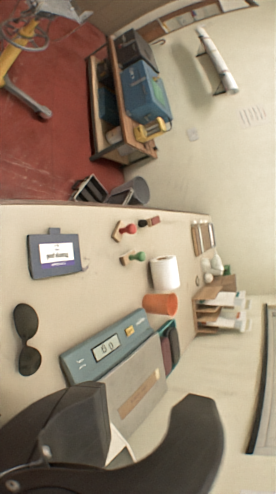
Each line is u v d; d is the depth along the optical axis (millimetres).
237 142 1332
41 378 296
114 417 343
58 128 1296
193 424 58
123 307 537
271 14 714
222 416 433
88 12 473
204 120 1443
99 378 359
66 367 322
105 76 1492
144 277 642
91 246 467
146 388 459
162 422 461
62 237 382
